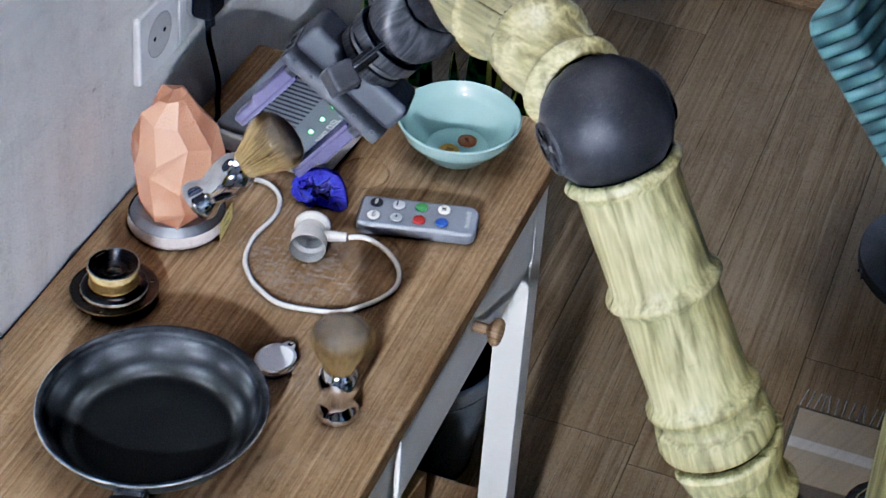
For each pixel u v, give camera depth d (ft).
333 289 6.788
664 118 4.865
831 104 12.669
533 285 7.975
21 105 6.256
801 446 10.133
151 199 6.750
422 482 8.312
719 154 12.102
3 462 5.994
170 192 6.706
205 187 6.023
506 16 5.108
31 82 6.282
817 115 12.553
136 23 6.858
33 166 6.434
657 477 9.866
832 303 11.091
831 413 10.375
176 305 6.637
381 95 5.881
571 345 10.574
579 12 5.154
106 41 6.717
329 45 5.829
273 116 6.020
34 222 6.538
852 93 3.928
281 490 6.028
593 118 4.789
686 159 12.024
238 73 7.739
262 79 7.513
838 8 3.892
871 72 3.889
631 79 4.842
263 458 6.125
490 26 5.189
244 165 5.997
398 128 7.567
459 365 7.112
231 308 6.655
